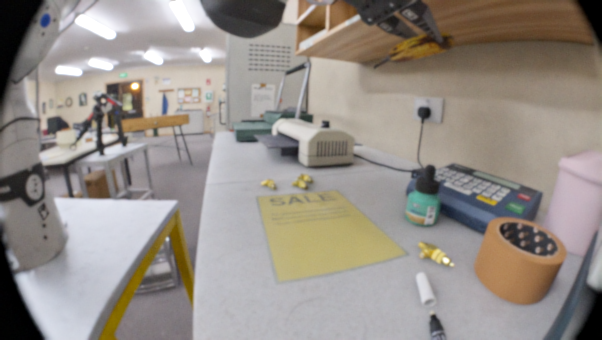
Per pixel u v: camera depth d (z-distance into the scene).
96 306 0.158
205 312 0.154
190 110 7.553
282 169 0.561
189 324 0.934
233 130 1.024
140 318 0.881
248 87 1.386
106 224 0.318
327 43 0.659
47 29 0.123
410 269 0.215
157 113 7.020
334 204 0.371
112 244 0.270
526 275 0.137
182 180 3.033
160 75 6.892
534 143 0.352
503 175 0.432
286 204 0.365
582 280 0.084
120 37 3.289
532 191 0.284
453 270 0.207
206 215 0.315
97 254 0.239
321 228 0.297
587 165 0.166
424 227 0.300
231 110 1.387
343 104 1.125
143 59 5.554
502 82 0.405
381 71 0.826
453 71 0.533
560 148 0.294
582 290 0.074
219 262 0.218
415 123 0.698
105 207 0.377
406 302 0.172
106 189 2.194
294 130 0.671
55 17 0.129
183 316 0.975
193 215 2.086
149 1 2.220
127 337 0.739
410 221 0.313
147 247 0.295
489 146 0.464
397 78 0.750
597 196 0.150
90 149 1.592
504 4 0.226
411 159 0.730
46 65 3.086
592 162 0.157
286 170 0.554
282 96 1.481
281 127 0.785
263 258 0.232
